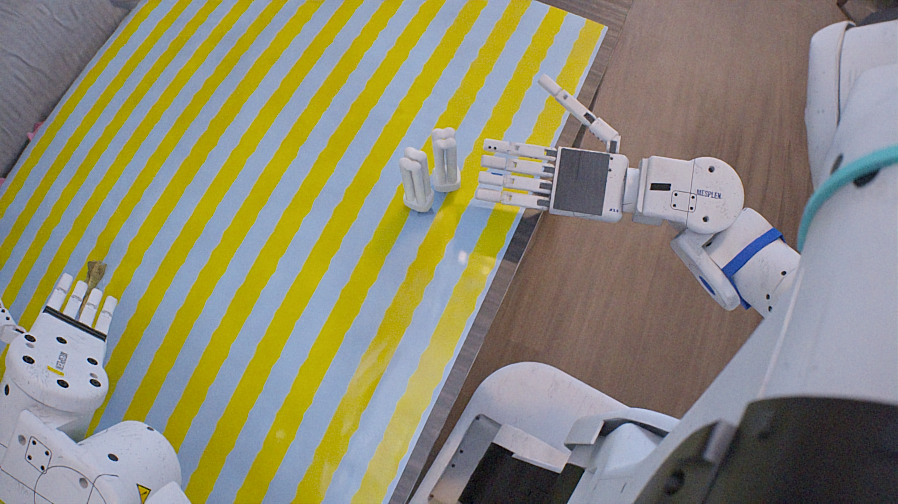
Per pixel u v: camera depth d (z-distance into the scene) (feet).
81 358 1.175
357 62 2.715
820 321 0.347
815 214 0.447
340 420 2.103
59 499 0.919
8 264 2.362
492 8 2.834
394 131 2.558
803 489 0.264
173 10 2.926
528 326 4.920
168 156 2.544
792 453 0.288
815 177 0.645
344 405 2.124
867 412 0.257
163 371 2.175
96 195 2.485
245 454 2.057
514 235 2.372
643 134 5.609
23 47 3.985
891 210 0.329
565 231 5.234
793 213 5.275
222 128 2.594
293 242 2.371
